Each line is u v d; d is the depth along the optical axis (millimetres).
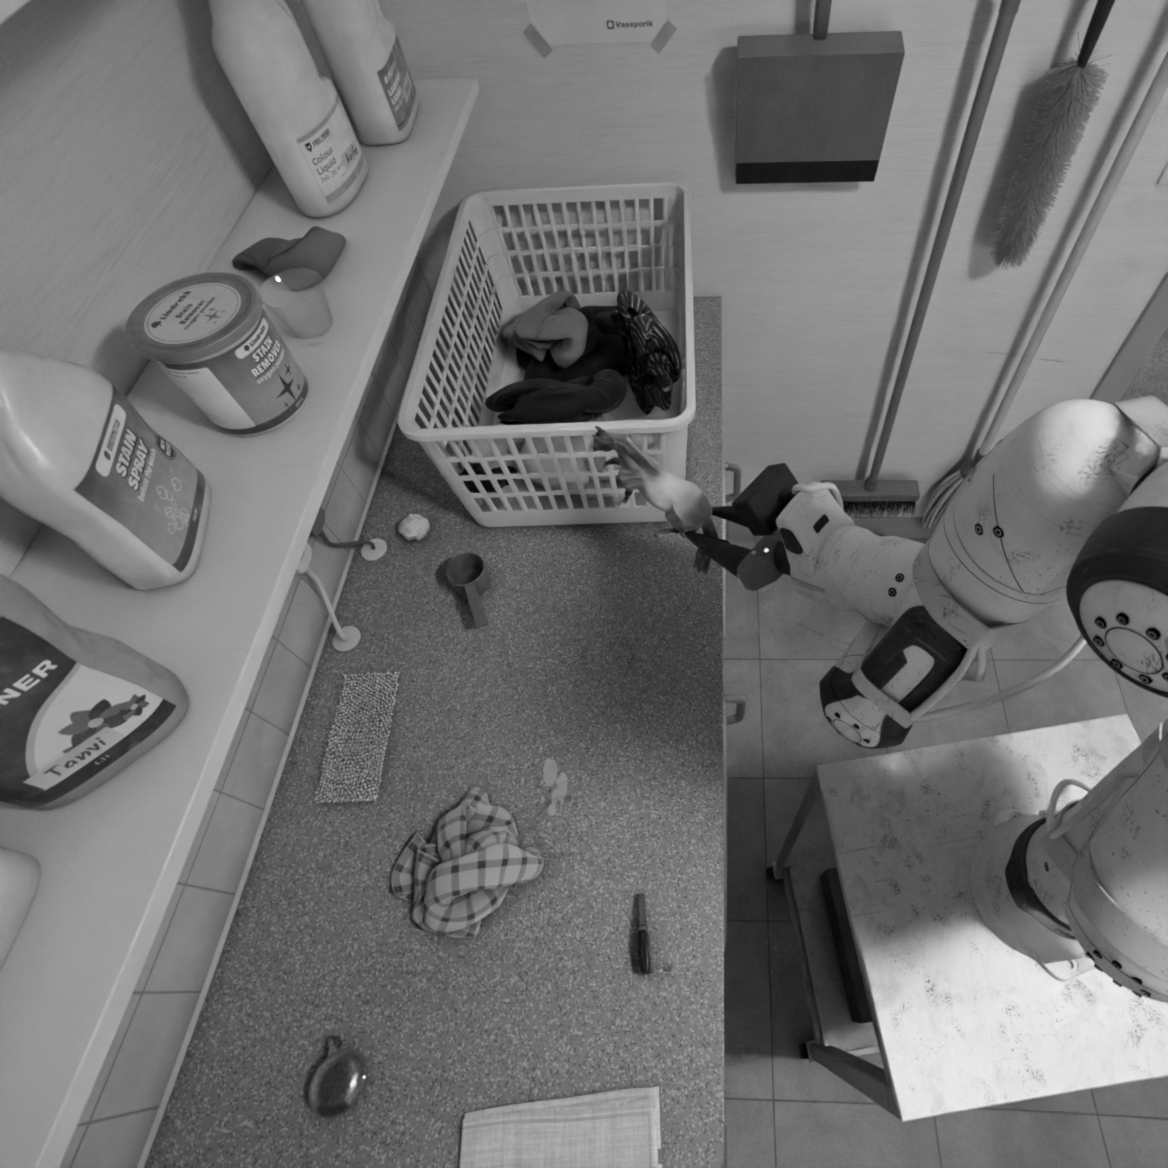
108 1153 698
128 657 478
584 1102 743
